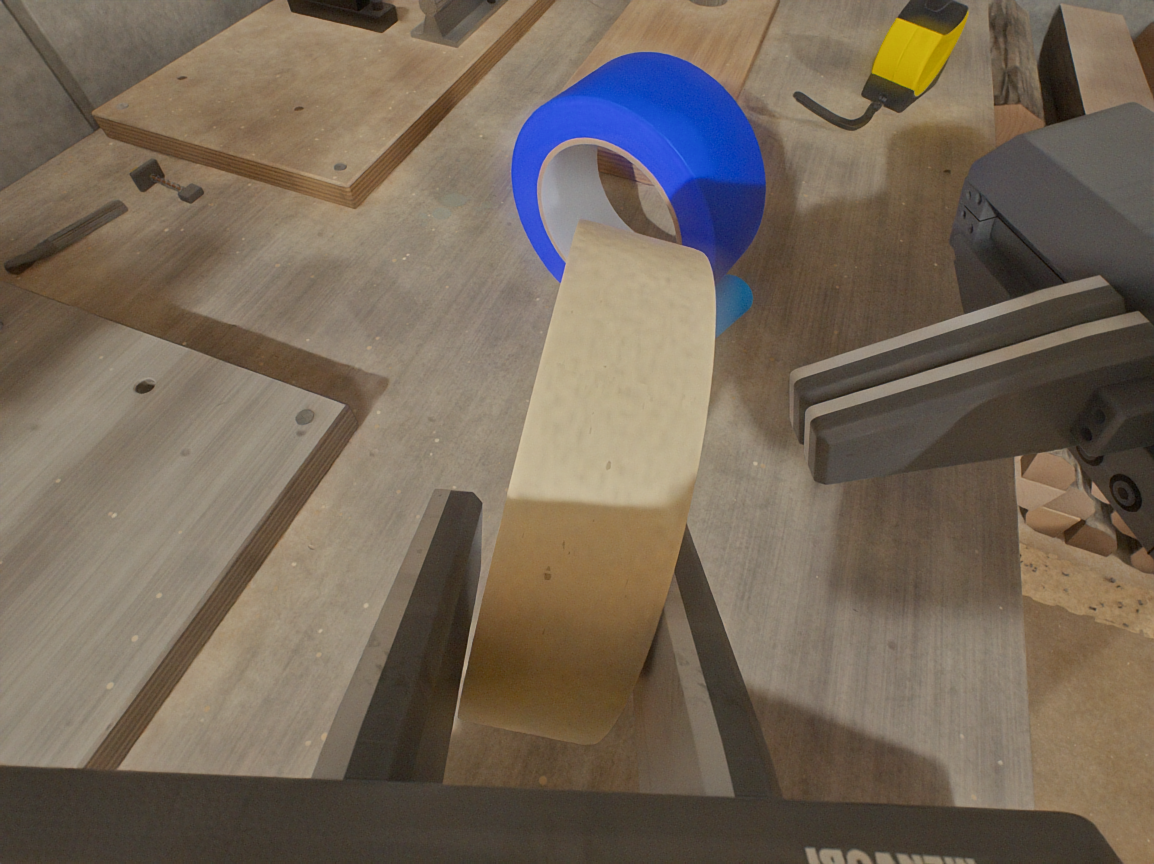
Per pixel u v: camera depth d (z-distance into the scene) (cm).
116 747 18.7
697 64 43.6
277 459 23.7
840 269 34.1
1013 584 23.9
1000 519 25.5
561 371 8.0
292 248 33.2
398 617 7.3
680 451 8.0
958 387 10.8
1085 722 99.7
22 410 24.5
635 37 45.6
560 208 29.0
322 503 24.6
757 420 27.9
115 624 19.9
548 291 32.2
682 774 6.4
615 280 9.0
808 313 32.0
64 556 21.1
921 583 23.7
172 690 20.4
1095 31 72.4
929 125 43.5
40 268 31.5
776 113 43.6
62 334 26.8
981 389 10.7
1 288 28.2
